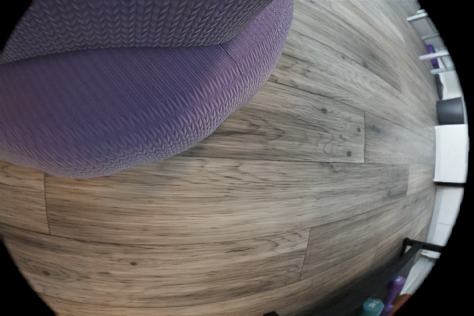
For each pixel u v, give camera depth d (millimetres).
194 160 357
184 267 343
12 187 227
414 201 776
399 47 759
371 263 602
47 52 119
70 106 134
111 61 146
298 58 449
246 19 142
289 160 430
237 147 386
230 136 382
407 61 793
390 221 642
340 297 534
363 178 539
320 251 472
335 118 489
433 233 991
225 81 187
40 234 245
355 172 521
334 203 486
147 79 157
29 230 236
